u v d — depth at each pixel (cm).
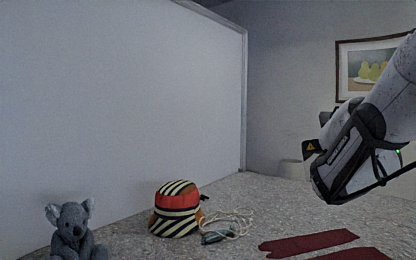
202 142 133.9
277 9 199.1
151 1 101.7
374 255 67.4
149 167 105.0
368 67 156.5
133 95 97.0
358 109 31.5
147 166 104.1
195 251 73.9
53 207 60.4
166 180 113.4
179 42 116.3
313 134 185.7
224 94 149.3
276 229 87.4
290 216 97.9
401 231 82.1
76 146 79.9
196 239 81.1
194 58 125.4
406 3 143.8
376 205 102.8
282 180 147.7
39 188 70.3
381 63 150.7
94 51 83.3
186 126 122.8
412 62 23.8
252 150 221.0
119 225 89.8
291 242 77.3
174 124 115.9
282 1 195.7
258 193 125.3
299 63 190.1
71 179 78.7
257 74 214.3
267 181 145.7
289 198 118.0
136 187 100.1
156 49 105.3
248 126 222.5
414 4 142.2
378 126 28.5
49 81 71.9
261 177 154.0
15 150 64.7
